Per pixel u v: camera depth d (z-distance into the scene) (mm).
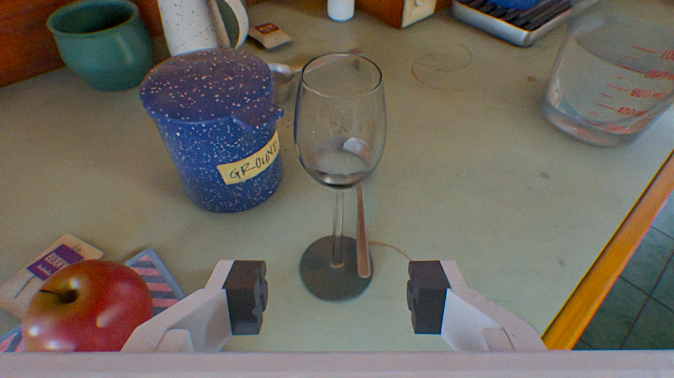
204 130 238
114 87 405
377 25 537
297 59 471
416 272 119
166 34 394
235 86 252
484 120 403
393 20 527
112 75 389
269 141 283
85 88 417
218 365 73
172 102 239
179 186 329
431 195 332
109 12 418
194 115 234
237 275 114
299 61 468
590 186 345
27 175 332
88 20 416
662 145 386
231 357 76
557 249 299
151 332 91
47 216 304
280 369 72
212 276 114
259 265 119
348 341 247
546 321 260
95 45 365
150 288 263
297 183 336
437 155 365
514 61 485
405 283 276
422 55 487
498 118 406
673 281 1292
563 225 315
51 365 73
